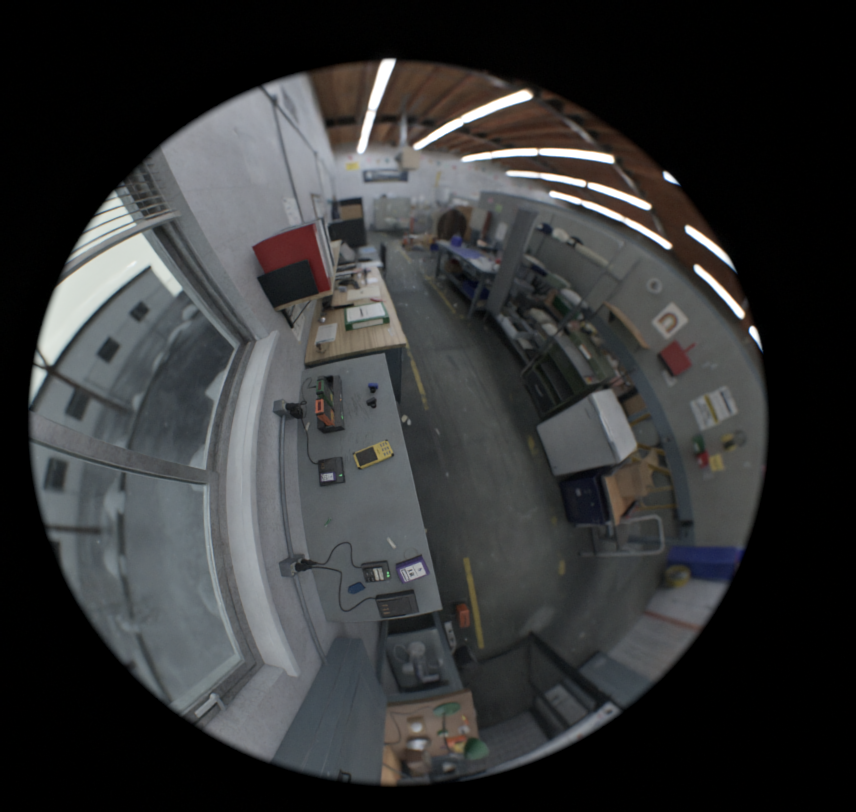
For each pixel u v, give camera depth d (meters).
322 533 0.585
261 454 0.470
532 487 1.455
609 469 0.927
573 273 1.026
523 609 0.937
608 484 0.845
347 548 0.565
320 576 0.510
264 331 0.550
